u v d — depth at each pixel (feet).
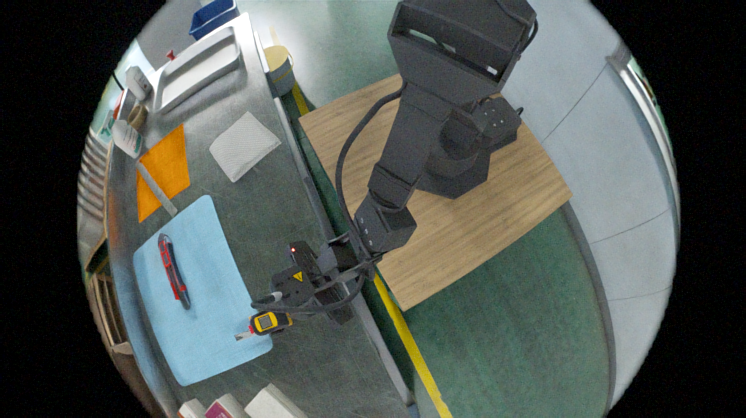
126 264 1.808
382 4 6.172
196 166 2.102
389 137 0.877
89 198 3.655
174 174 2.090
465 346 4.113
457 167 1.725
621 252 3.254
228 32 2.508
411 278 1.744
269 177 2.052
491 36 0.516
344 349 1.739
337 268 1.268
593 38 2.061
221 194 2.028
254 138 2.124
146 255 1.897
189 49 2.371
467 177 1.873
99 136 5.722
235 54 2.436
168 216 1.994
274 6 6.394
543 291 4.285
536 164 1.928
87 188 3.493
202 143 2.159
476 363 4.029
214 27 3.872
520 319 4.184
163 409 1.231
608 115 2.644
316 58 5.617
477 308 4.265
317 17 6.072
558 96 3.497
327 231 3.956
